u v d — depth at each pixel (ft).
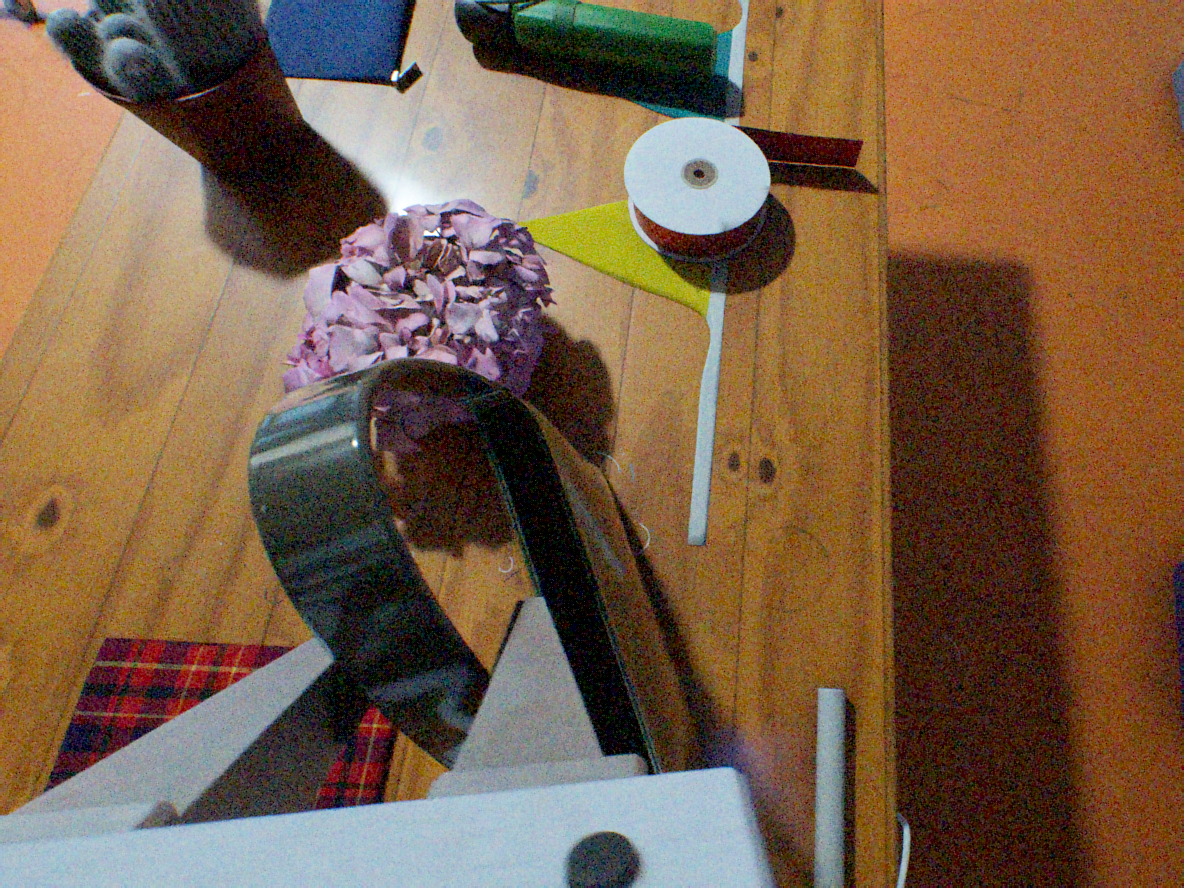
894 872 1.443
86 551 1.496
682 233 1.805
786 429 1.765
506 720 0.334
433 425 1.430
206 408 1.631
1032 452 4.576
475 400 1.009
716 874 0.189
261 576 1.515
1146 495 4.553
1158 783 3.930
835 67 2.219
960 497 4.412
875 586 1.647
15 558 1.477
